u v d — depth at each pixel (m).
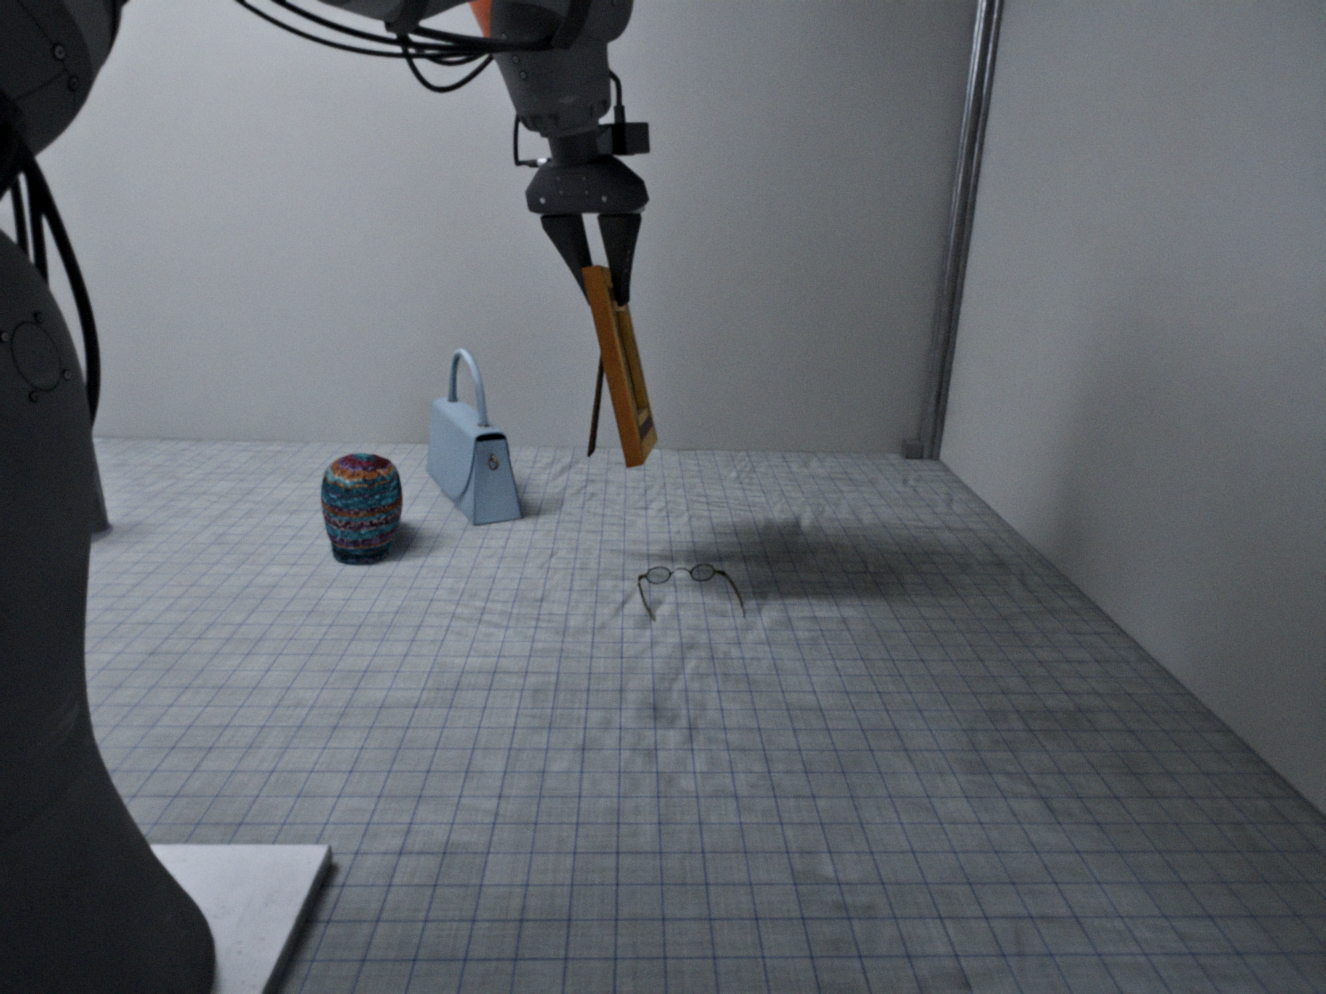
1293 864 0.639
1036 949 0.560
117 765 0.699
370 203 1.403
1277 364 0.748
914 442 1.555
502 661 0.867
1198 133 0.858
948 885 0.608
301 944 0.545
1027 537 1.208
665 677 0.849
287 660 0.855
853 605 1.007
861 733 0.773
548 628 0.932
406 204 1.405
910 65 1.366
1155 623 0.913
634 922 0.569
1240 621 0.788
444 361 1.492
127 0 0.642
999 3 1.315
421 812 0.660
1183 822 0.678
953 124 1.398
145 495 1.260
